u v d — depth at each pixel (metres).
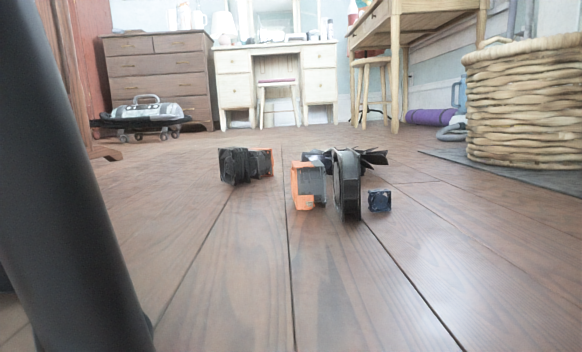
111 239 0.068
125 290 0.071
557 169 0.609
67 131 0.059
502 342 0.197
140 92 2.833
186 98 2.847
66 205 0.058
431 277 0.275
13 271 0.058
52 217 0.057
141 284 0.292
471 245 0.330
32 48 0.053
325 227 0.406
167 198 0.600
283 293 0.264
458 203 0.470
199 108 2.864
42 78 0.055
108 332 0.066
